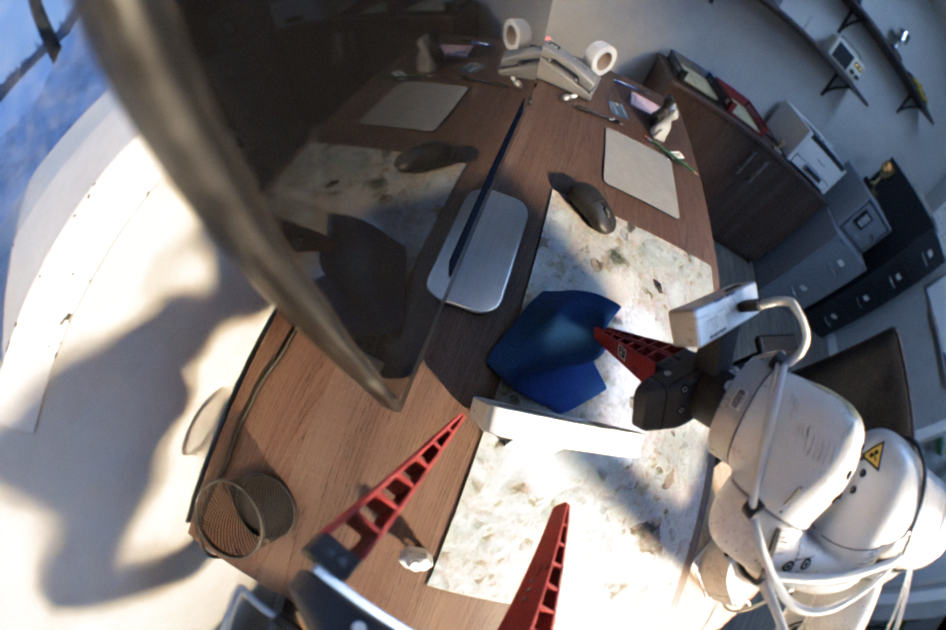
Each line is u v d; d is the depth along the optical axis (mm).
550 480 353
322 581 89
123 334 171
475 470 350
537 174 563
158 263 196
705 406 185
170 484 245
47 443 87
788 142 949
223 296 299
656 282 494
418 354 260
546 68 698
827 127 881
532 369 381
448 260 255
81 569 82
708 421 184
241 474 309
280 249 61
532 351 378
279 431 340
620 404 402
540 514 335
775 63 838
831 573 56
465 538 315
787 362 139
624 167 612
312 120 54
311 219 68
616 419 393
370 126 76
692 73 1093
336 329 101
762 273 1529
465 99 145
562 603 285
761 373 150
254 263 59
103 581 105
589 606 283
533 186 547
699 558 368
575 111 688
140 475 197
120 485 166
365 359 139
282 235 60
